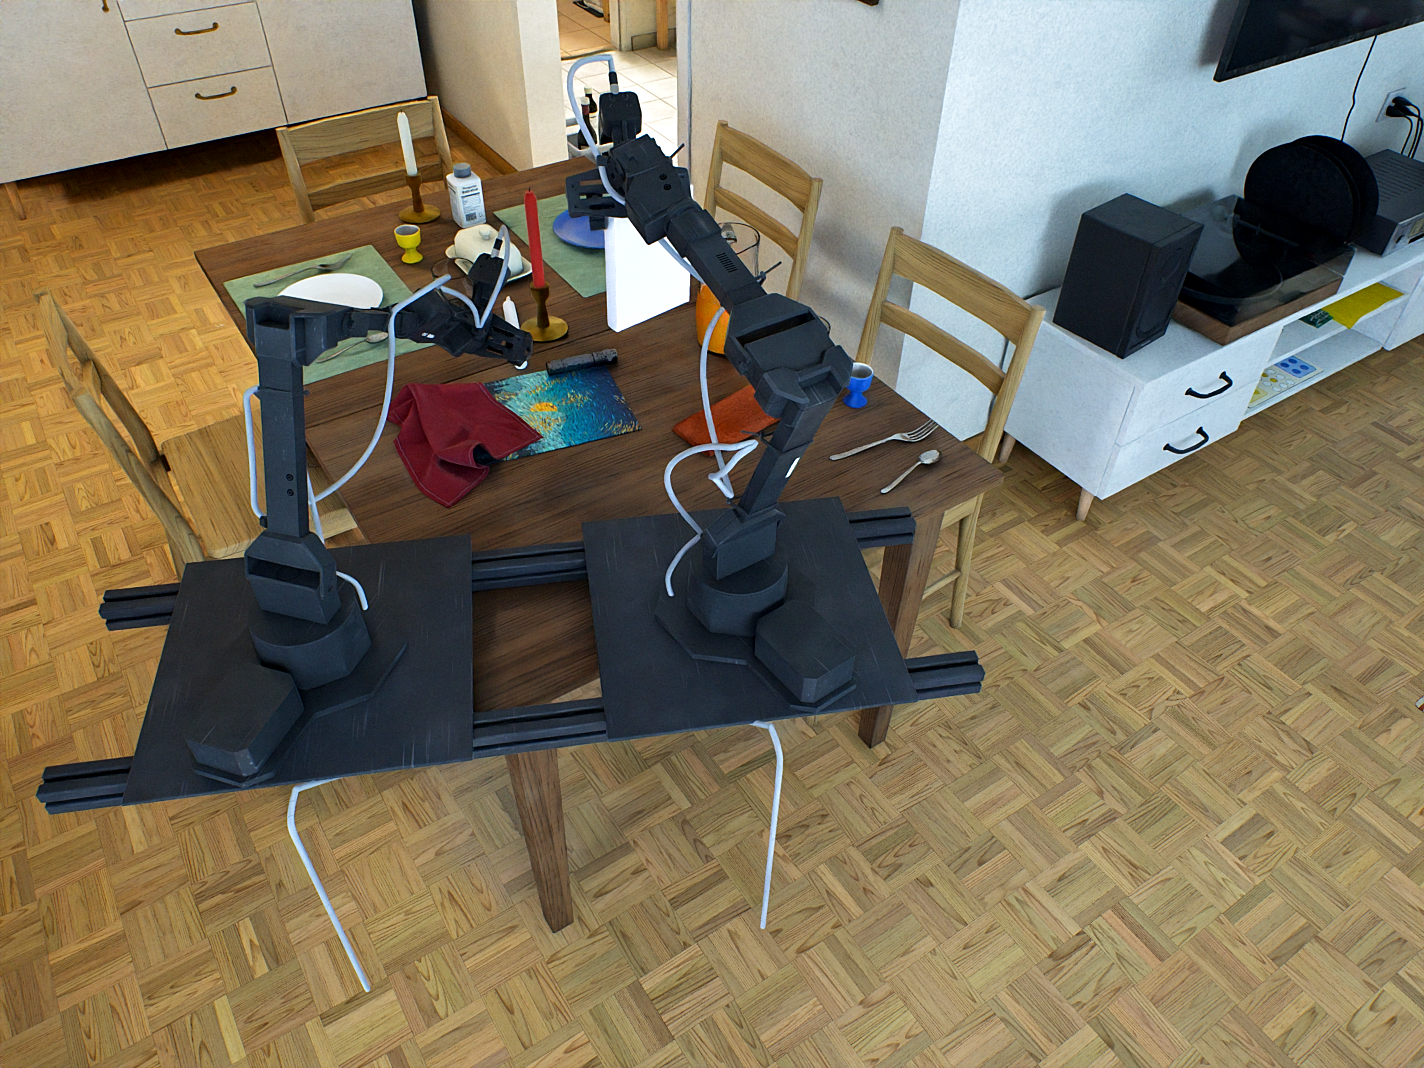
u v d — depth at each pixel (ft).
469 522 5.136
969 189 7.428
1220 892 6.446
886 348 8.238
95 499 8.867
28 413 9.712
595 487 5.344
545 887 5.759
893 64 7.042
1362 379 10.528
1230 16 7.939
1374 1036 5.833
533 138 12.413
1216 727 7.356
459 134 14.333
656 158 3.764
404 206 7.554
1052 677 7.656
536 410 5.795
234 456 6.957
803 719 7.339
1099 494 8.497
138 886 6.341
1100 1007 5.921
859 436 5.693
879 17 6.991
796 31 7.747
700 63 8.940
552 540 5.054
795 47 7.823
